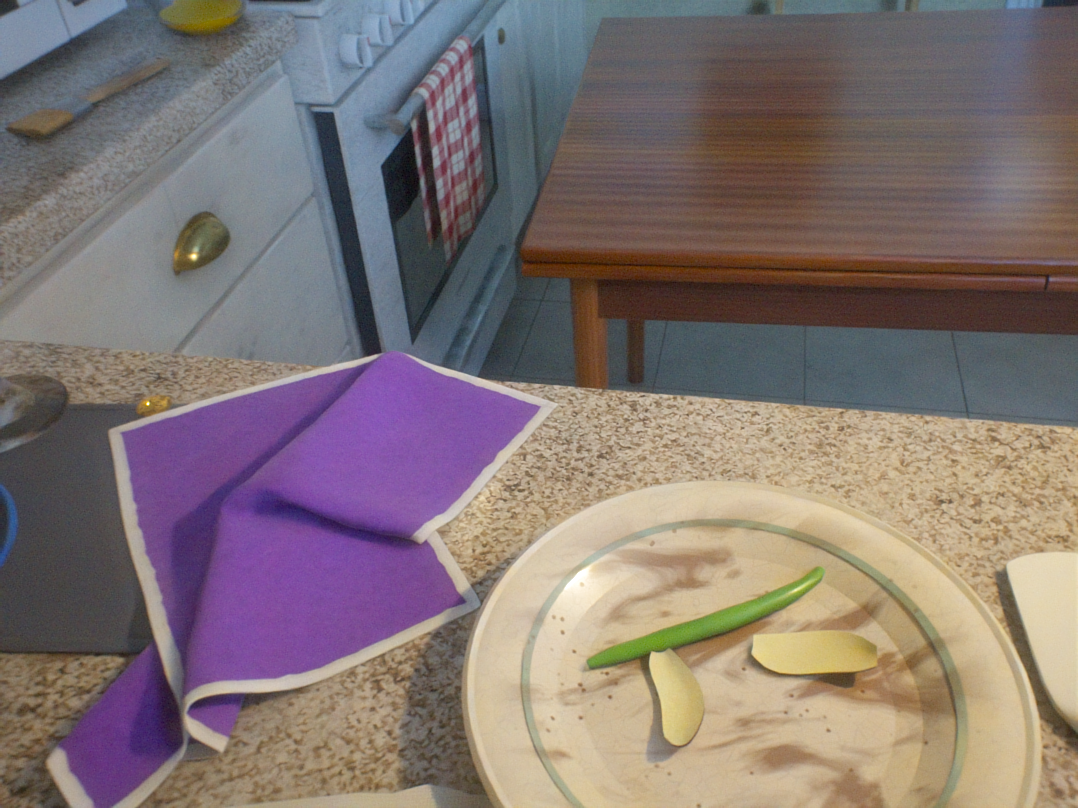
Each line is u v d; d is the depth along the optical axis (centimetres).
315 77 118.6
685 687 37.3
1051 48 142.0
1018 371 200.1
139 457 50.9
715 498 43.4
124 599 43.4
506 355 215.5
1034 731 33.5
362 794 35.2
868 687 37.2
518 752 34.2
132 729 37.7
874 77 138.1
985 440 48.5
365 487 46.6
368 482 47.0
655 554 42.3
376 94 132.1
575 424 51.3
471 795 34.5
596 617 40.4
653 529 42.6
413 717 37.9
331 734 37.6
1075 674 36.7
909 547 40.5
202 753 37.1
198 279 100.6
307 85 119.5
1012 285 99.6
